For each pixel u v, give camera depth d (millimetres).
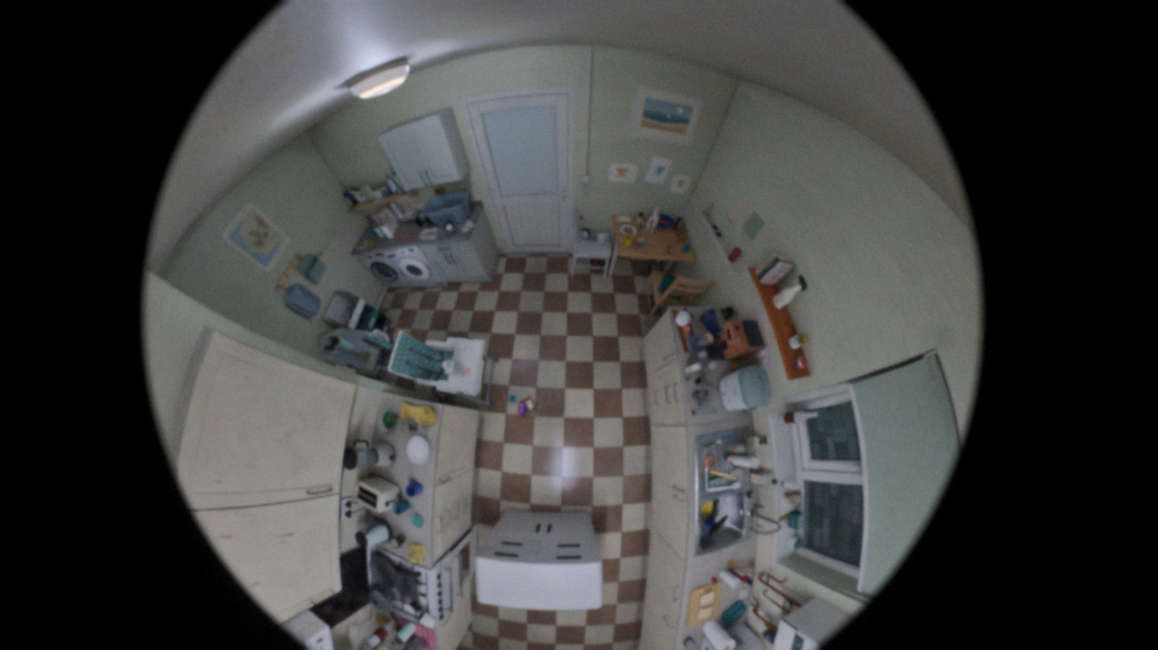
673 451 1322
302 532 286
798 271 851
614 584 1159
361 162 1530
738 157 1187
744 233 1302
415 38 233
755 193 1110
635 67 1000
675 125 1363
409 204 2166
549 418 2028
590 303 2647
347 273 2060
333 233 1709
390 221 2008
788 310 939
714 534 871
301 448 444
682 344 1433
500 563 794
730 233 1471
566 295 2707
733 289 1488
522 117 1438
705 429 1145
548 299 2684
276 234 1031
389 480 979
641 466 1766
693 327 1496
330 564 314
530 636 821
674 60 889
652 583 978
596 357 2324
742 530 776
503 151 1729
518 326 2515
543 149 1725
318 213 1483
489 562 793
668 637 479
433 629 447
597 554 890
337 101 561
